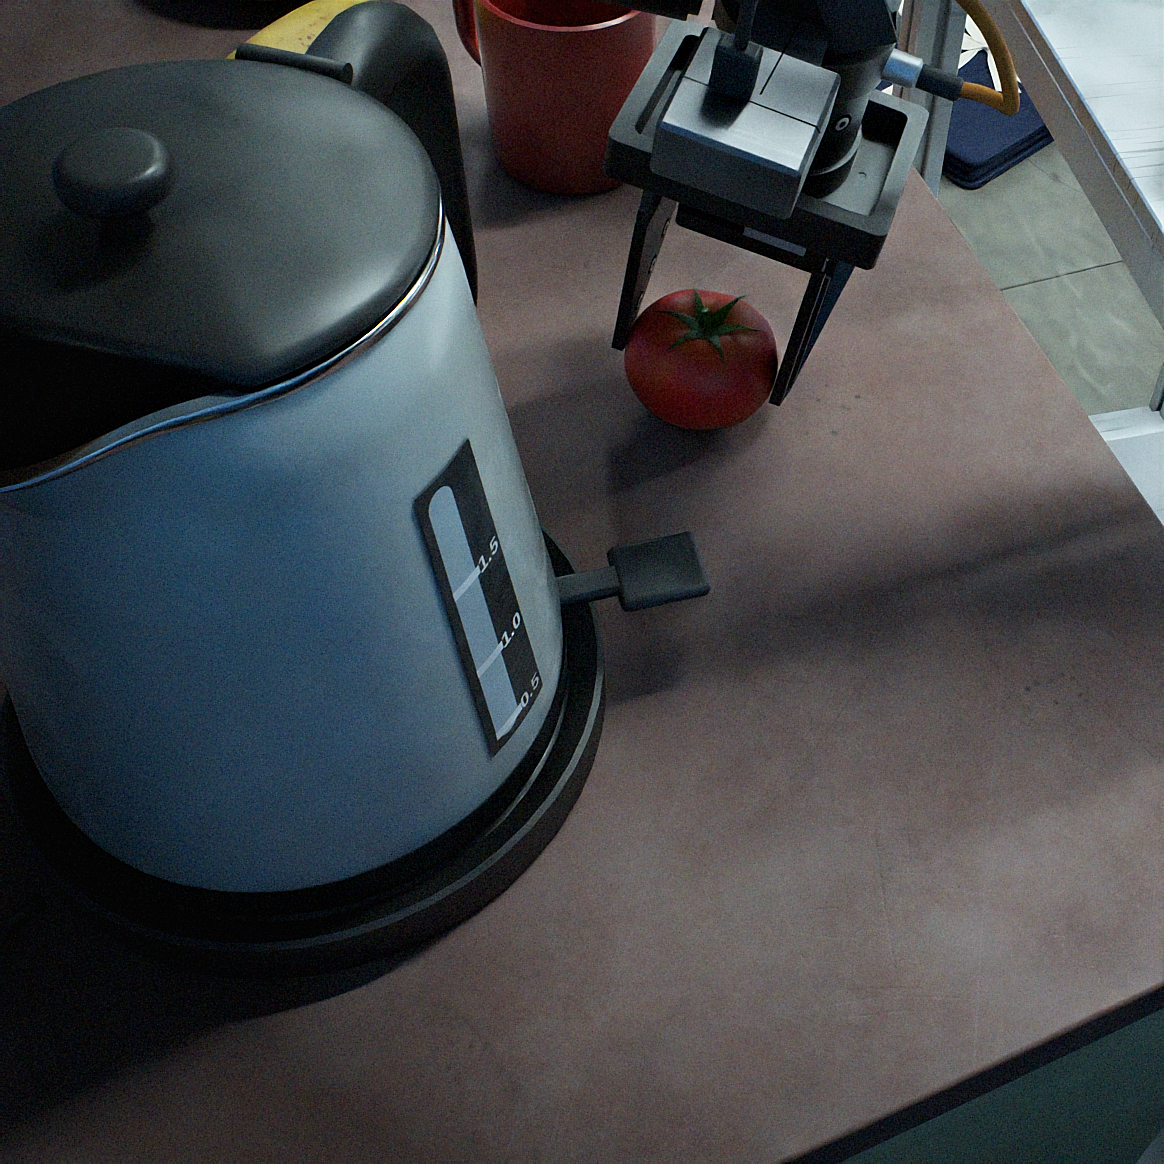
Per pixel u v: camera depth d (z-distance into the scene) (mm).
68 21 720
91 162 309
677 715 509
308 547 342
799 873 477
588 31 620
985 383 639
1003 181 2181
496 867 445
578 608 509
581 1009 437
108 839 405
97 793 389
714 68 415
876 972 458
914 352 646
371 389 335
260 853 400
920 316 662
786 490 584
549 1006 436
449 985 436
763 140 419
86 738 370
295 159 346
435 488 366
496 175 686
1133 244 873
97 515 312
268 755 376
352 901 430
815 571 559
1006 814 501
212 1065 411
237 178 338
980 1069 442
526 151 664
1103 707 536
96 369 428
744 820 486
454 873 440
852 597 554
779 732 511
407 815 417
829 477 592
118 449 299
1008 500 597
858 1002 451
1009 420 627
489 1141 408
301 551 342
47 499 300
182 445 310
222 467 317
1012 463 610
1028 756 518
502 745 437
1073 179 2209
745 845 480
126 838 400
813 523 575
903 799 500
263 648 353
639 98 523
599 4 690
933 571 567
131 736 364
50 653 350
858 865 481
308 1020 423
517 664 432
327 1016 425
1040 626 557
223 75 367
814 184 530
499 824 456
